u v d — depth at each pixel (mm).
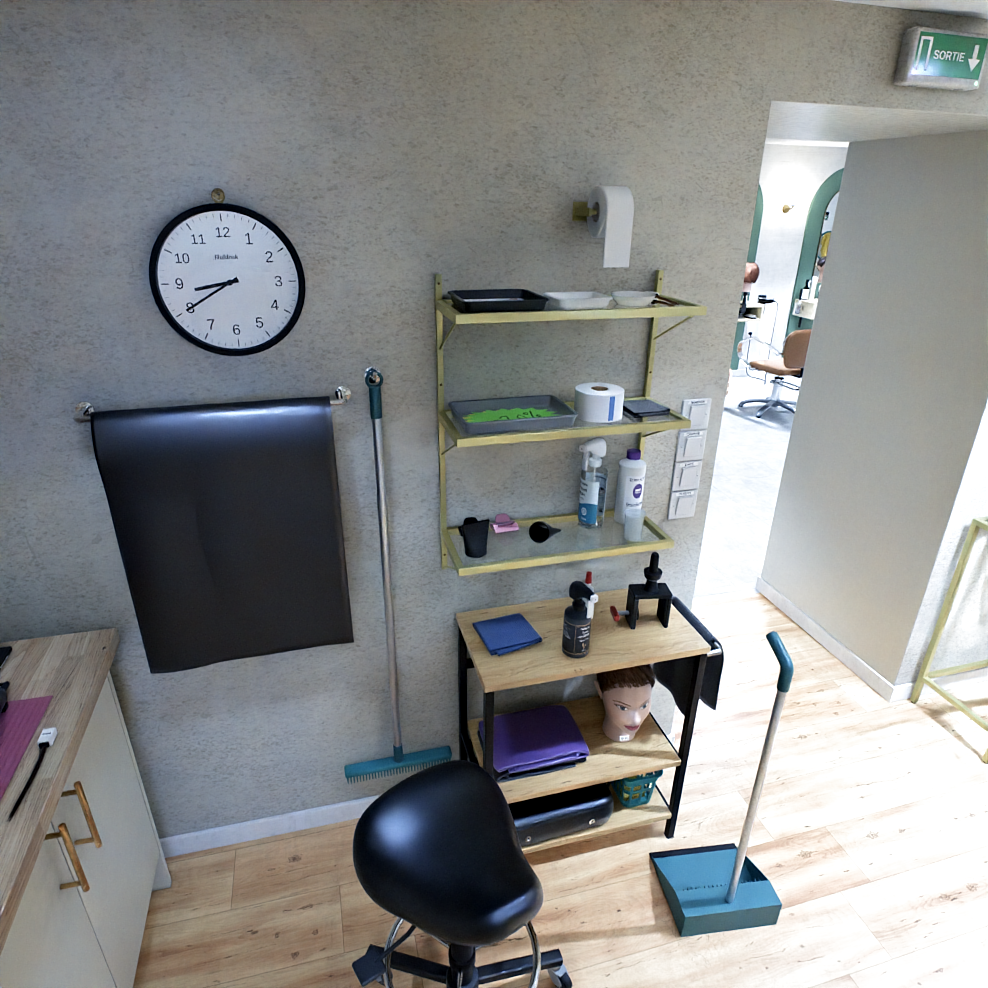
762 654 2817
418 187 1387
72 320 1318
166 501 1396
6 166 1190
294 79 1254
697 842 1985
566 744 1840
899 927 1748
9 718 1232
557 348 1613
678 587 2029
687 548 1976
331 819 2025
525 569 1852
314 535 1518
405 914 1271
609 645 1704
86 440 1415
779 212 6649
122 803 1530
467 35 1299
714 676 1856
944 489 2237
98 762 1412
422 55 1292
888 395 2421
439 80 1318
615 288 1590
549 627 1774
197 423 1364
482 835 1348
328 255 1395
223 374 1435
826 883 1864
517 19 1310
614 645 1704
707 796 2141
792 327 7208
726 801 2123
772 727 1475
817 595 2887
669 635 1745
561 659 1651
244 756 1859
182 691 1723
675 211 1552
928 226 2193
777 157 6413
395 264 1437
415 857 1312
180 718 1754
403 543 1718
